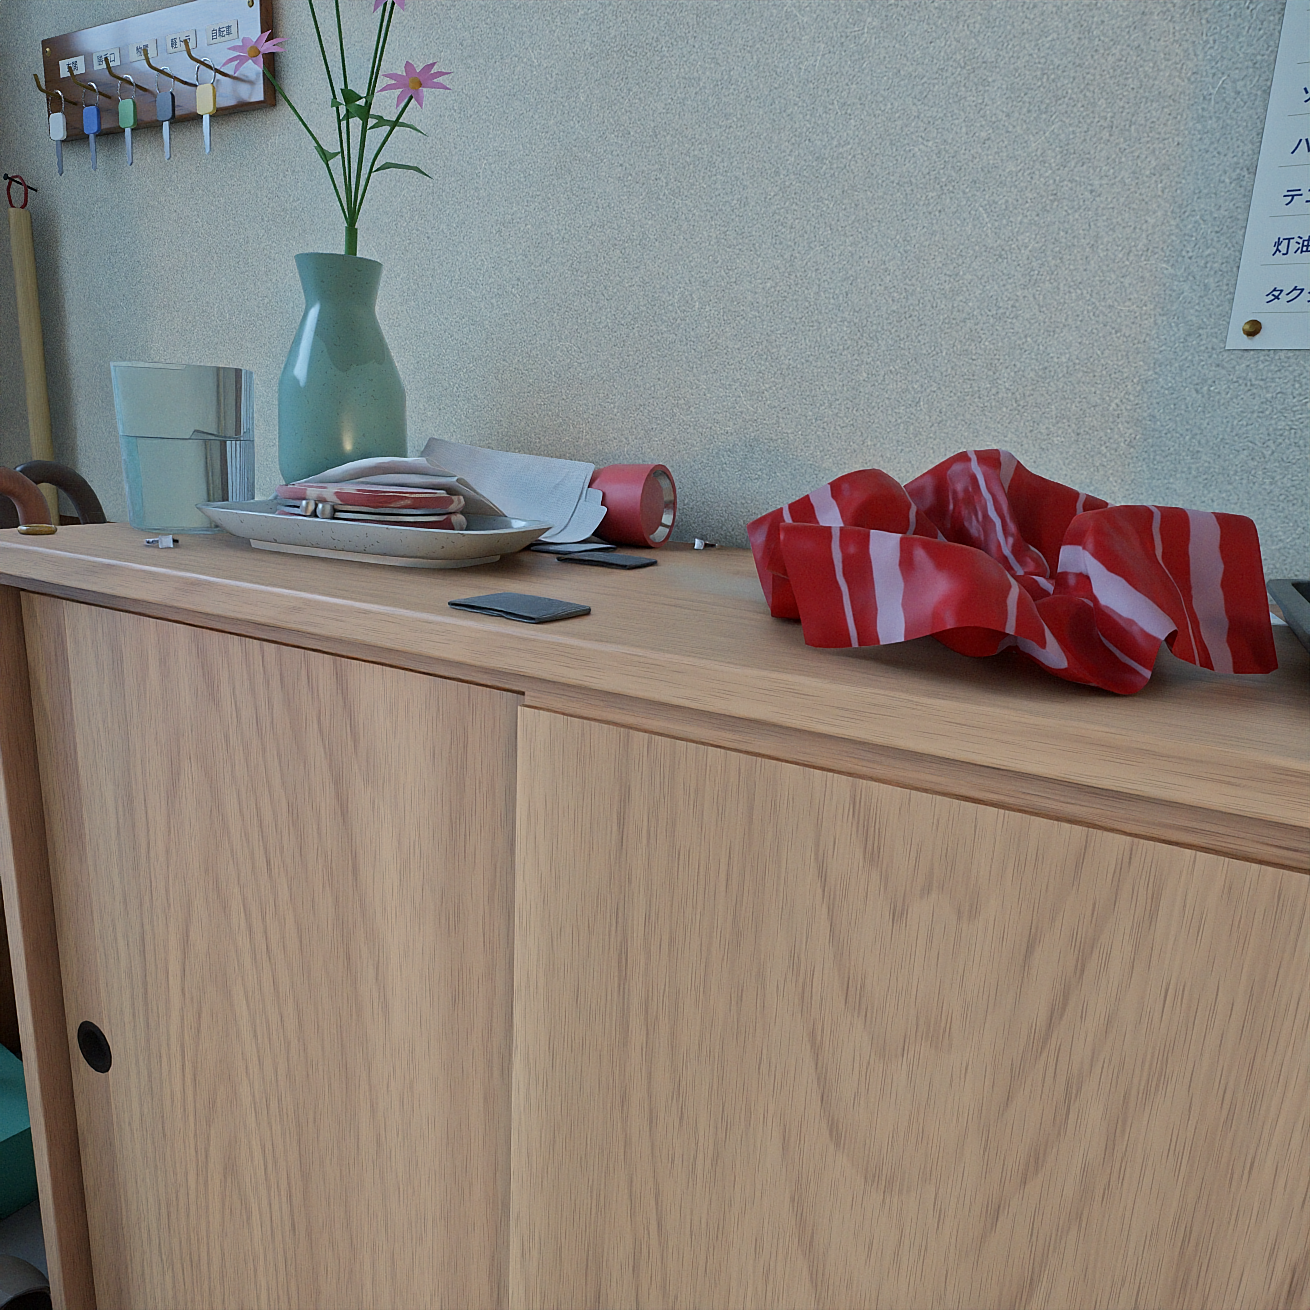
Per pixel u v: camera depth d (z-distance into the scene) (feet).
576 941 1.380
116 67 3.161
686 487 2.478
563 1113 1.454
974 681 1.104
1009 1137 1.114
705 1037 1.300
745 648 1.220
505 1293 1.668
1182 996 0.994
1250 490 1.884
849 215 2.159
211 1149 2.044
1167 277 1.887
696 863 1.256
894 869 1.123
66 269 3.550
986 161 2.005
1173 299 1.889
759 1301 1.336
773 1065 1.254
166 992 2.019
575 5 2.387
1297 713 1.033
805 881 1.183
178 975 1.985
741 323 2.327
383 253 2.819
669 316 2.415
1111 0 1.850
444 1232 1.718
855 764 1.136
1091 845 1.011
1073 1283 1.108
